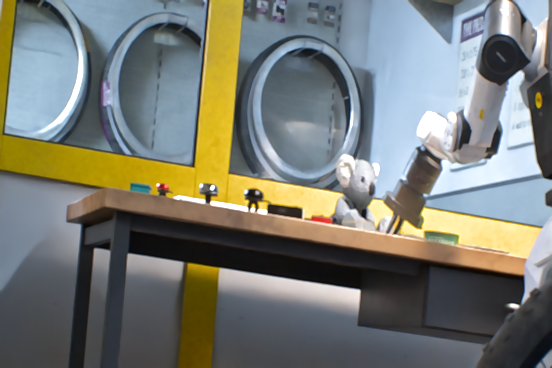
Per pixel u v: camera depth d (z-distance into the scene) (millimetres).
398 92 8684
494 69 3929
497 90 4014
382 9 9091
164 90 8936
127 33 8727
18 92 8723
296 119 9128
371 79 9161
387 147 8771
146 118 8903
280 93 9110
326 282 4844
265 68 8853
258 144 9064
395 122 8683
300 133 9130
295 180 9111
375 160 8948
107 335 4083
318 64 9175
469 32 7725
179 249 4731
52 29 8786
